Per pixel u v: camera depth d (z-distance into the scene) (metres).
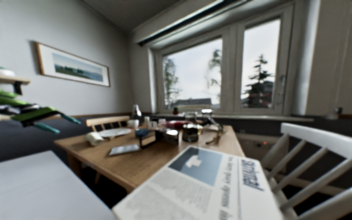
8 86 0.644
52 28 0.802
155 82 1.403
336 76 0.594
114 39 1.255
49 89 0.796
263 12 0.813
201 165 0.240
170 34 1.045
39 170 0.258
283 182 0.346
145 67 1.317
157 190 0.169
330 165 0.648
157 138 0.444
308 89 0.654
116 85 1.295
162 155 0.307
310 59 0.642
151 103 1.346
